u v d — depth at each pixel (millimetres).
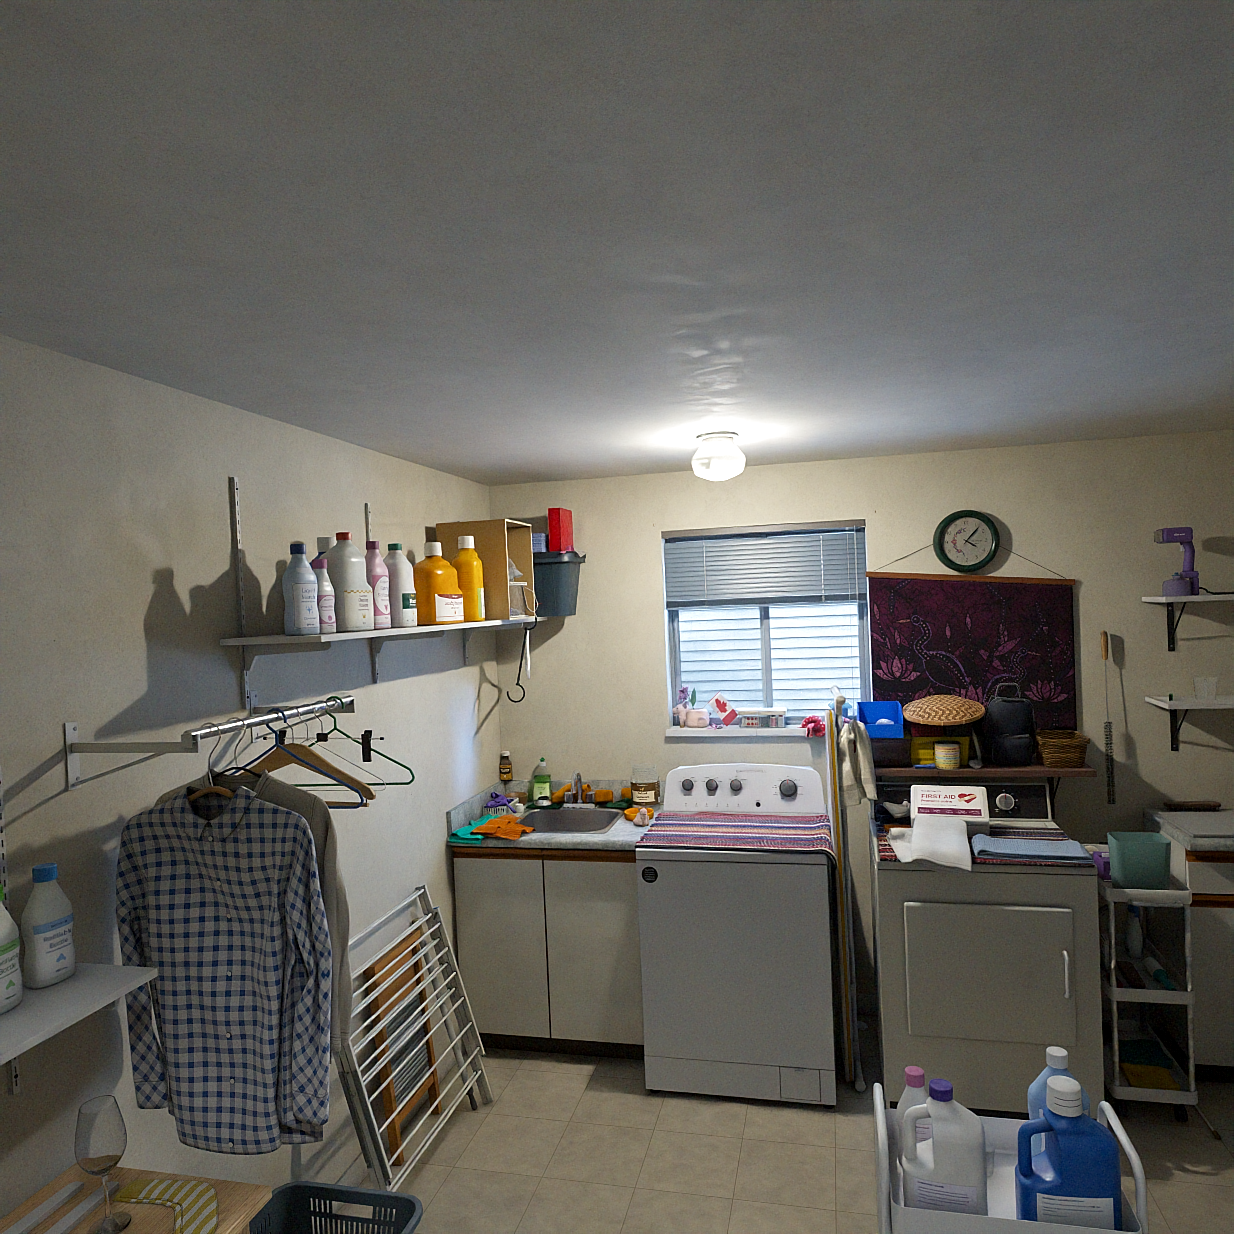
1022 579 3616
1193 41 938
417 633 3008
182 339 1789
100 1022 1879
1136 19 897
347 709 2343
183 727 2151
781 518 3852
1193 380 2557
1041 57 955
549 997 3513
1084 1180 1578
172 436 2151
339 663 2843
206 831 1809
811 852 3086
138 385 2050
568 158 1128
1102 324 1960
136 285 1492
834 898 3410
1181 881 3181
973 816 3188
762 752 3902
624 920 3432
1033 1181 1609
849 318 1839
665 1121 3098
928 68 966
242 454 2407
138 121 1003
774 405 2653
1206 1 874
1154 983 3064
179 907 1835
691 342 1963
